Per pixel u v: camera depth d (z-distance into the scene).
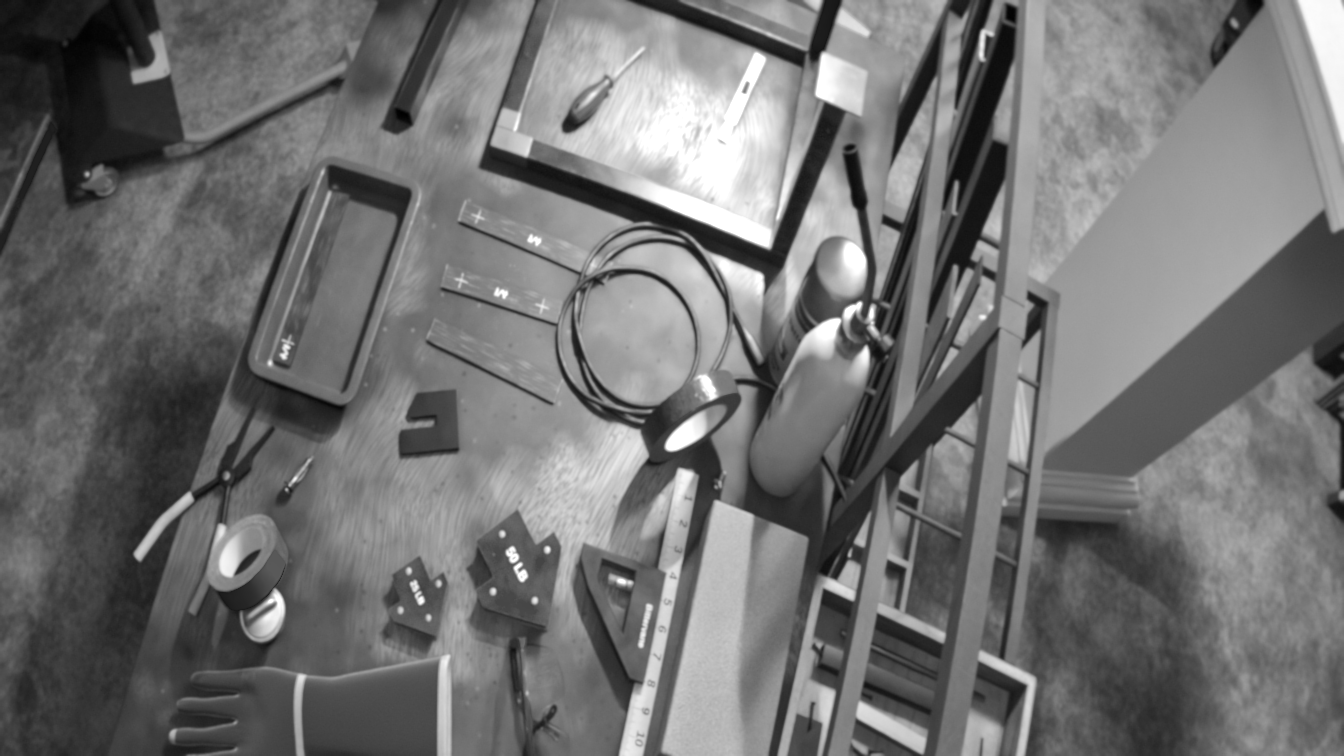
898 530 1.925
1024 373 1.873
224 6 2.240
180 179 2.150
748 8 1.177
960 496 1.996
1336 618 1.938
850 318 0.775
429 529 1.058
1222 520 1.984
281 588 1.049
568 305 1.095
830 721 0.911
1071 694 1.919
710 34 1.169
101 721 1.932
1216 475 2.004
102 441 2.038
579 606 1.042
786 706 1.021
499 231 1.115
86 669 1.952
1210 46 2.239
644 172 1.132
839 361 0.810
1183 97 2.200
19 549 1.999
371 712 0.984
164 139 2.053
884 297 1.501
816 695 1.292
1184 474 2.004
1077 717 1.910
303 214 1.094
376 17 1.178
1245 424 2.027
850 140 1.141
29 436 2.045
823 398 0.839
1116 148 2.161
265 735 1.002
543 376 1.083
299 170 2.145
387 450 1.074
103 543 1.998
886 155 1.137
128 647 1.959
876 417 1.268
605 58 1.162
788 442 0.939
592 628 1.038
